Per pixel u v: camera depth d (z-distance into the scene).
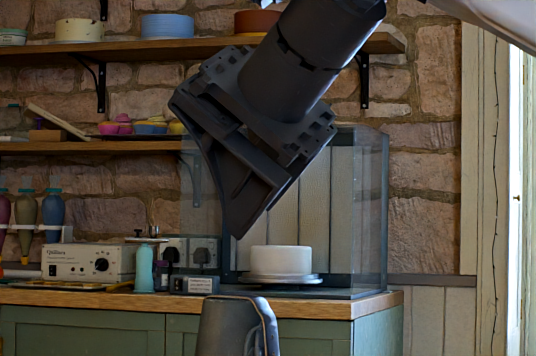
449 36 3.354
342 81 3.443
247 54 0.844
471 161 3.243
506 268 3.191
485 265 3.217
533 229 3.584
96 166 3.682
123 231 3.640
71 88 3.726
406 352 3.290
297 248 2.942
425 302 3.281
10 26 3.803
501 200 3.212
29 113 3.562
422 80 3.373
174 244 3.356
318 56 0.768
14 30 3.548
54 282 3.032
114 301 2.862
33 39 3.774
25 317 2.951
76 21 3.485
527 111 3.584
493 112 3.230
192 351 2.811
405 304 3.298
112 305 2.863
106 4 3.677
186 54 3.471
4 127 3.796
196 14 3.602
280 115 0.803
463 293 3.249
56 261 3.206
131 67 3.664
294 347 2.733
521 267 3.566
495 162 3.222
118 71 3.670
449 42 3.355
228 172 0.832
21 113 3.773
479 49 3.251
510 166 3.204
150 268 2.921
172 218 3.592
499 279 3.203
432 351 3.267
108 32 3.692
